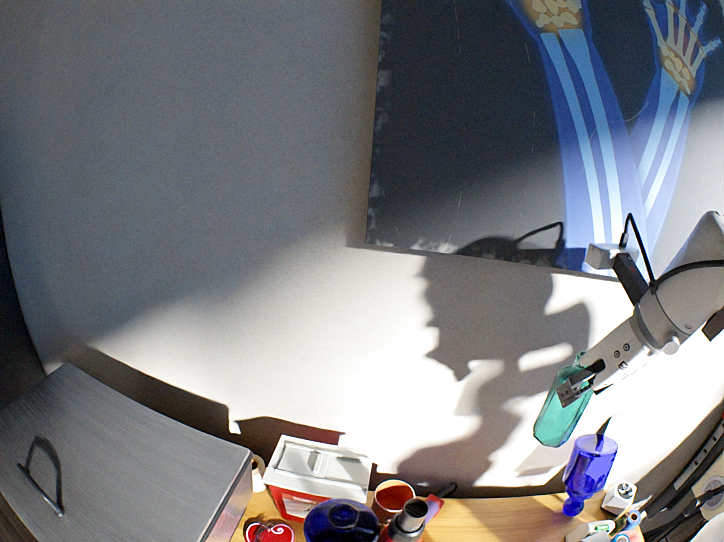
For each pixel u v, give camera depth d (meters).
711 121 0.225
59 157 0.526
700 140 0.247
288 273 0.493
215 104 0.427
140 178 0.494
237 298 0.528
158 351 0.626
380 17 0.345
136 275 0.568
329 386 0.551
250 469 0.445
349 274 0.474
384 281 0.468
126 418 0.433
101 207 0.536
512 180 0.354
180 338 0.593
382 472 0.613
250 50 0.390
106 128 0.475
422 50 0.323
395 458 0.589
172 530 0.262
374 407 0.549
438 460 0.572
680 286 0.169
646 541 0.617
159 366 0.644
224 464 0.399
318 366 0.540
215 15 0.374
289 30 0.371
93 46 0.418
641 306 0.224
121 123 0.466
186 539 0.256
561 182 0.340
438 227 0.392
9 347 0.730
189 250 0.518
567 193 0.342
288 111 0.413
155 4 0.374
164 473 0.351
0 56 0.468
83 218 0.560
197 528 0.278
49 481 0.236
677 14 0.175
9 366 0.715
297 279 0.493
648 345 0.207
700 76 0.205
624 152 0.302
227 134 0.440
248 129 0.432
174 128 0.451
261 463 0.546
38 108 0.498
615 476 0.522
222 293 0.531
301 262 0.483
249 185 0.459
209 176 0.467
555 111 0.312
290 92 0.404
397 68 0.337
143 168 0.486
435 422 0.537
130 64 0.423
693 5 0.144
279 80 0.400
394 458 0.589
